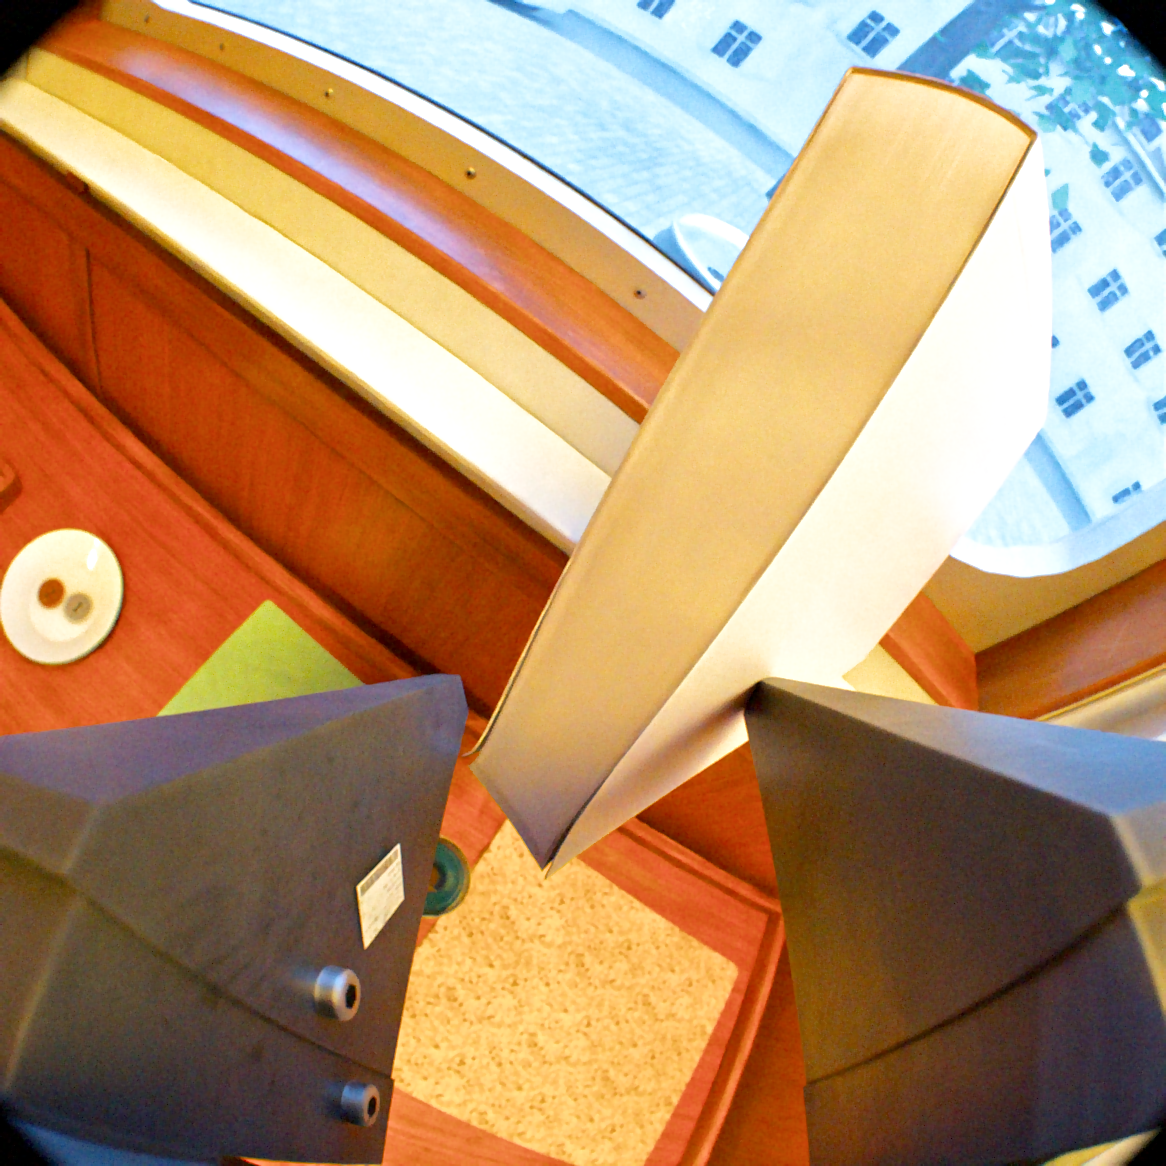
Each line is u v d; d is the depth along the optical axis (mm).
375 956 61
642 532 74
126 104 172
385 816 70
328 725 56
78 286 288
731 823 459
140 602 358
